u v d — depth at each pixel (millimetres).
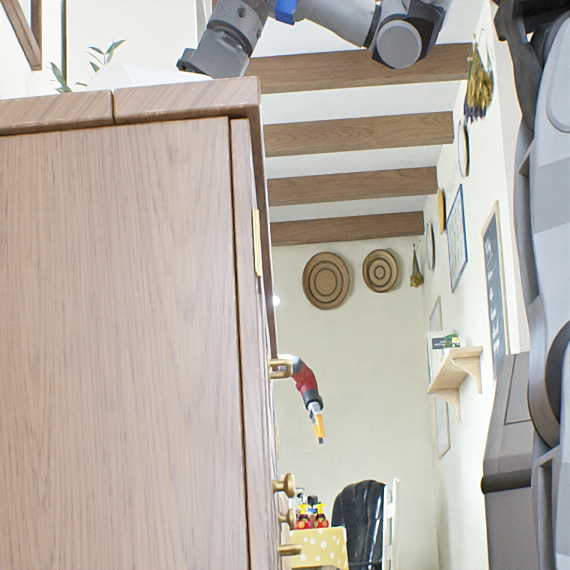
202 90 1342
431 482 8567
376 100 6601
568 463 1585
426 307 8545
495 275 5653
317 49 5965
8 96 2368
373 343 8726
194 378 1308
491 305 5802
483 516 6405
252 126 1391
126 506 1287
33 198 1341
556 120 1662
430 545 8498
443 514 8109
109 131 1351
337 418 8646
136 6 3017
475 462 6611
